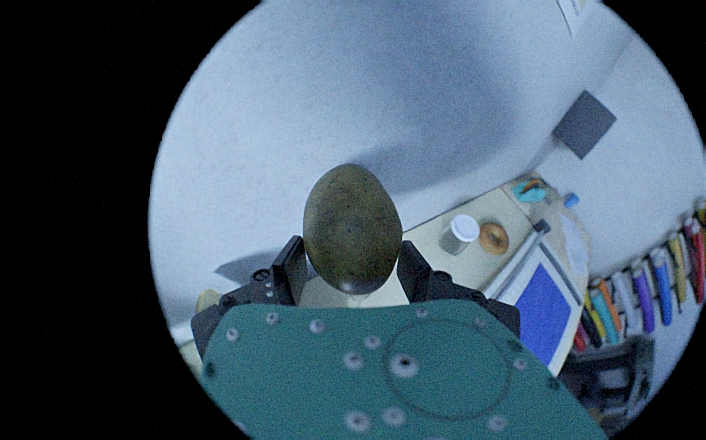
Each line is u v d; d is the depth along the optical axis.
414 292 0.093
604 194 0.673
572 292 0.430
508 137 0.309
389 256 0.095
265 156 0.075
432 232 0.410
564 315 0.375
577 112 0.354
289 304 0.059
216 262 0.075
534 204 0.682
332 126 0.099
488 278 0.389
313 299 0.239
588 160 0.686
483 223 0.489
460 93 0.143
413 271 0.093
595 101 0.276
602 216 0.724
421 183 0.261
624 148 0.456
